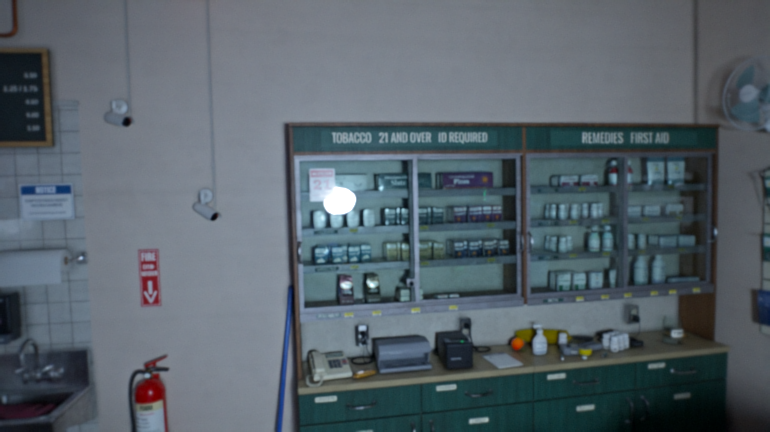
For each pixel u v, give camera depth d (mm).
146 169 2363
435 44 2578
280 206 2484
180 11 2350
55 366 2315
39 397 2256
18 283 2153
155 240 2388
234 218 2447
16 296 2254
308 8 2454
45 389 2302
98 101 2308
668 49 2820
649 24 2790
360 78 2519
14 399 2238
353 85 2515
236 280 2465
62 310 2330
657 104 2826
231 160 2430
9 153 2252
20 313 2282
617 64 2767
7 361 2276
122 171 2344
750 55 2491
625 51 2772
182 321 2430
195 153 2398
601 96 2760
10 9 2219
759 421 2503
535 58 2679
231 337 2476
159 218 2385
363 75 2521
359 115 2528
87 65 2291
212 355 2465
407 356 2463
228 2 2386
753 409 2538
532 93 2687
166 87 2358
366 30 2511
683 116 2860
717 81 2705
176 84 2365
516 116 2678
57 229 2307
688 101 2861
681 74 2843
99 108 2311
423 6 2555
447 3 2577
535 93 2690
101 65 2302
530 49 2671
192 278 2428
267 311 2501
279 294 2507
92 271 2344
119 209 2351
